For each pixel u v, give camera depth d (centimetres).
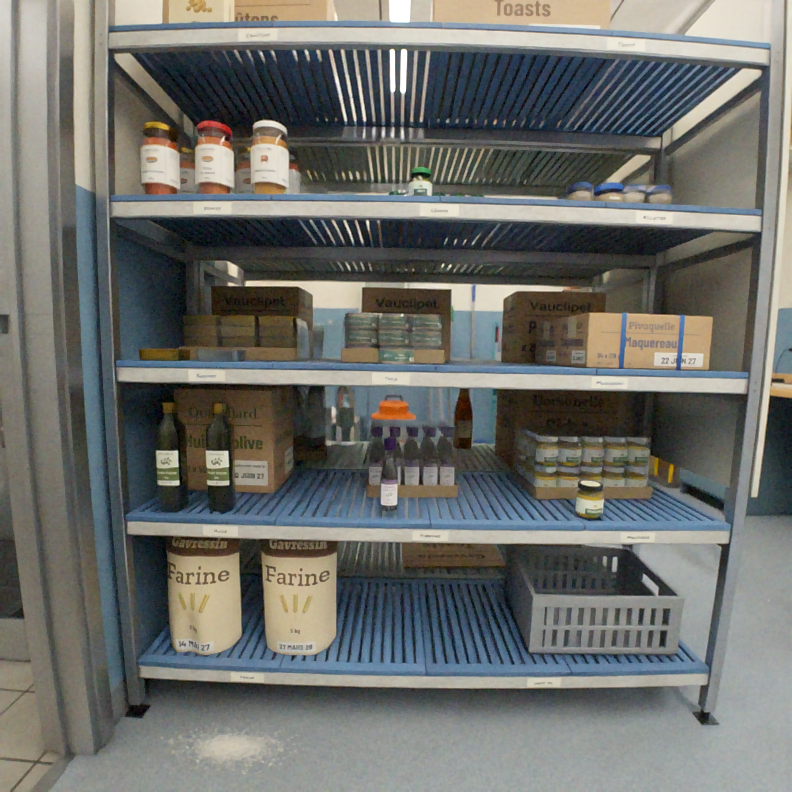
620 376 96.1
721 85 102.4
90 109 90.3
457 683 104.6
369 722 106.7
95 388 96.0
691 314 121.5
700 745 98.9
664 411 133.8
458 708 111.6
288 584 108.7
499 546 174.3
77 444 88.9
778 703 110.6
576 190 113.8
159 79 105.9
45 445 85.3
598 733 103.4
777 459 246.7
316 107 119.7
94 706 94.1
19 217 80.2
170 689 115.0
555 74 102.3
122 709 105.0
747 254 100.8
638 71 99.4
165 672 104.6
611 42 87.9
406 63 100.1
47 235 80.6
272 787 88.9
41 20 76.0
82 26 85.9
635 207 91.8
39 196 79.8
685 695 114.9
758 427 97.2
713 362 112.5
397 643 114.4
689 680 104.5
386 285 341.6
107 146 90.5
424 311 140.9
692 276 121.1
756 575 180.2
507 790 89.1
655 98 109.9
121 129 101.5
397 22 87.6
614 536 100.2
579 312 140.4
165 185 95.1
